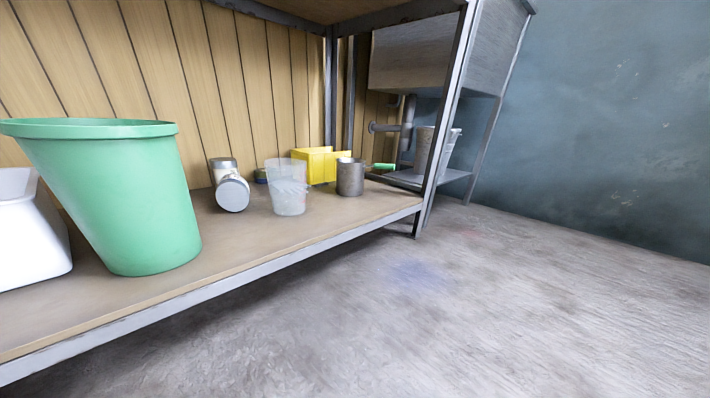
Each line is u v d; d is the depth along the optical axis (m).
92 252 0.477
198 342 0.514
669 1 0.800
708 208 0.881
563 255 0.938
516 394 0.450
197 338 0.523
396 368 0.484
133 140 0.327
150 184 0.362
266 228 0.611
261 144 1.011
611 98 0.956
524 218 1.278
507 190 1.322
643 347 0.562
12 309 0.341
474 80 0.879
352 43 1.039
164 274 0.427
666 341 0.581
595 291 0.743
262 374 0.460
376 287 0.707
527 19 0.980
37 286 0.384
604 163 1.029
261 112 0.959
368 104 1.336
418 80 0.908
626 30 0.879
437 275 0.777
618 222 1.058
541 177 1.197
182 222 0.429
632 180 0.989
